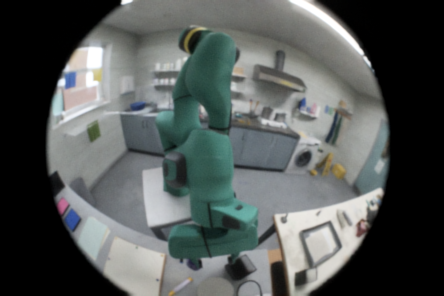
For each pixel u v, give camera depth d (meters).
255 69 1.803
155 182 0.616
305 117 2.285
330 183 2.102
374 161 1.199
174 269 0.278
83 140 1.043
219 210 0.180
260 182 2.060
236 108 2.312
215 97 0.257
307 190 1.916
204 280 0.250
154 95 2.214
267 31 1.328
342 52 0.776
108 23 0.612
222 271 0.299
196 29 0.234
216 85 0.236
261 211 1.522
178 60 1.767
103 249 0.222
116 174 1.643
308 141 1.952
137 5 0.530
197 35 0.245
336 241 0.343
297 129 2.439
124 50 1.345
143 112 1.863
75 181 0.820
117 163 1.877
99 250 0.205
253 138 1.980
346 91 1.773
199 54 0.217
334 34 0.544
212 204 0.187
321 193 1.827
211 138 0.206
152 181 0.617
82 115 0.954
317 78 1.817
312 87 1.939
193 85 0.241
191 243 0.193
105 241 0.260
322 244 0.361
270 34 1.405
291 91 2.048
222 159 0.203
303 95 2.058
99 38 0.667
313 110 2.057
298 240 0.431
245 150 2.095
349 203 0.593
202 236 0.198
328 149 2.631
